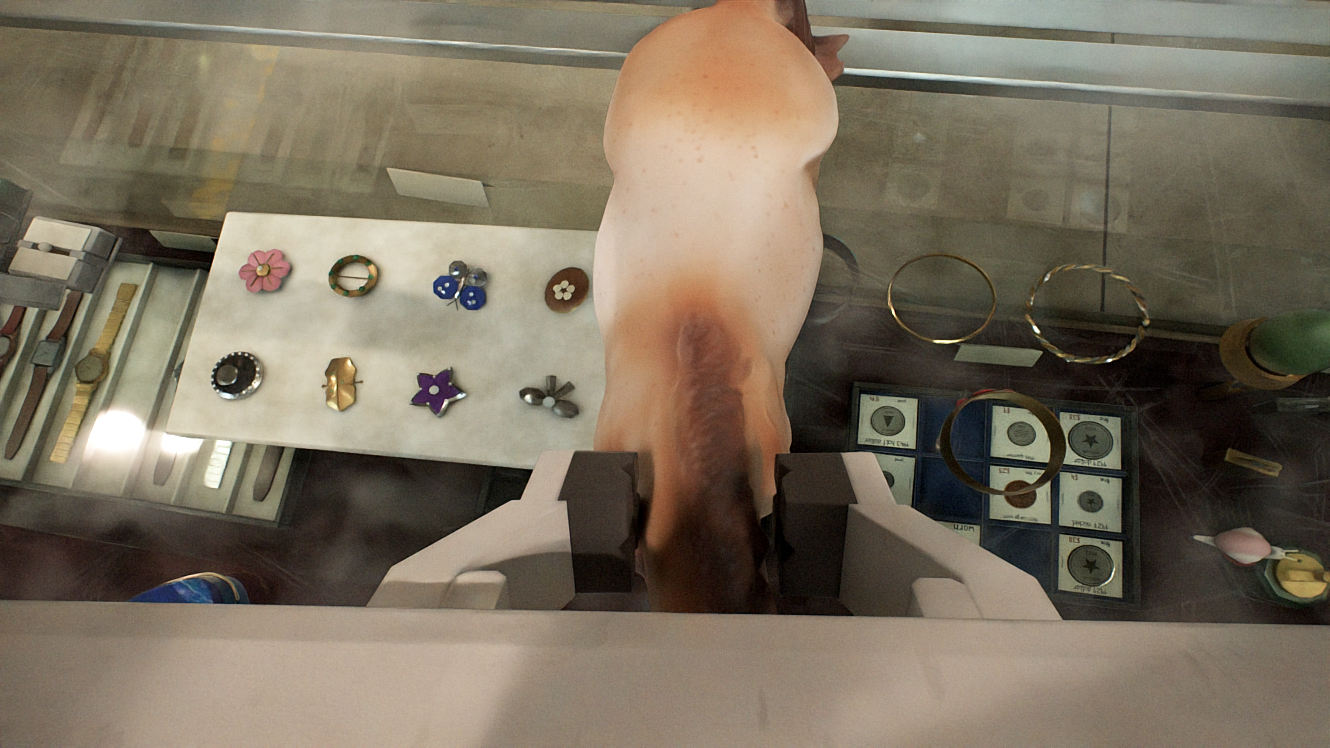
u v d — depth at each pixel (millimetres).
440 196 528
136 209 1433
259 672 61
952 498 657
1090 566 630
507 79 1430
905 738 54
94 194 1451
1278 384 442
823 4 320
